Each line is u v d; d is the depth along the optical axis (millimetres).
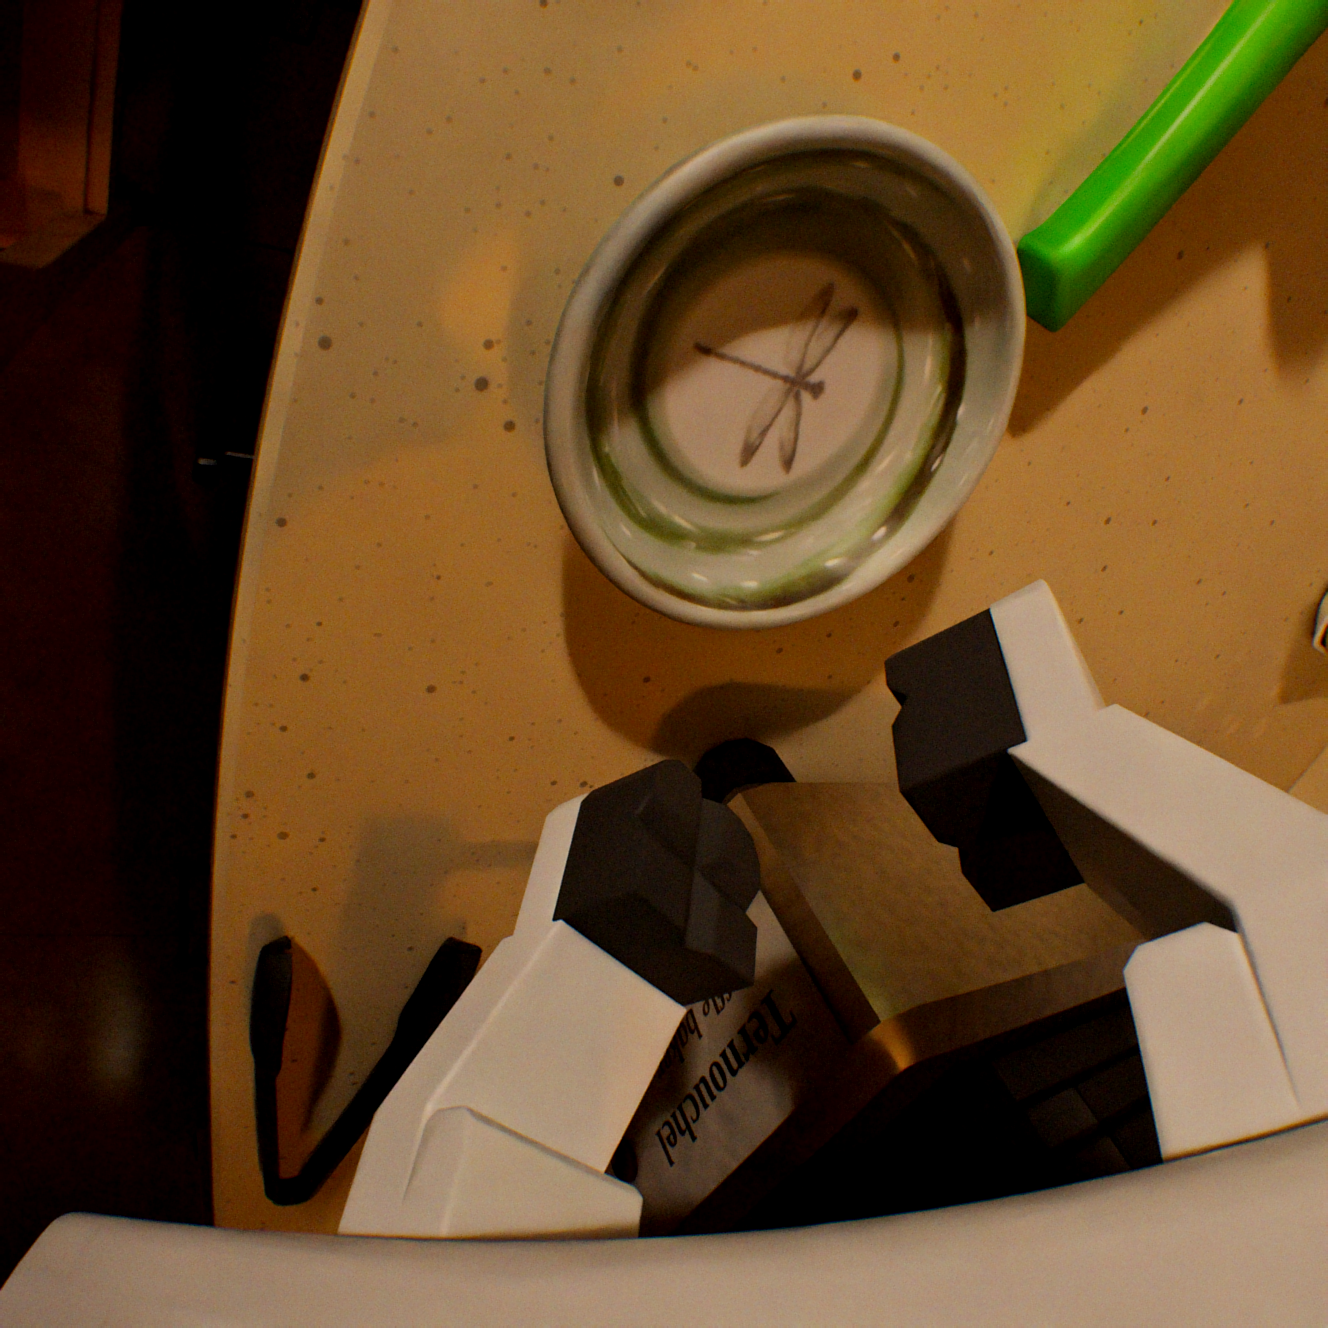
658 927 70
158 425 862
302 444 131
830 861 180
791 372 150
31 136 493
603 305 115
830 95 126
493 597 165
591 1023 71
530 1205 57
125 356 800
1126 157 139
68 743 1051
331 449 133
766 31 115
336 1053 245
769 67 120
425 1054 66
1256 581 297
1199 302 190
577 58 109
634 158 122
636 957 73
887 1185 189
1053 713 51
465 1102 63
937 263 141
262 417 143
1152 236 170
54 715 1016
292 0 161
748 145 106
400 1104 63
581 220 126
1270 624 328
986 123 139
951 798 55
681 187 107
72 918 1239
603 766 209
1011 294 139
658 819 75
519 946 70
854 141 111
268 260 807
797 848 181
